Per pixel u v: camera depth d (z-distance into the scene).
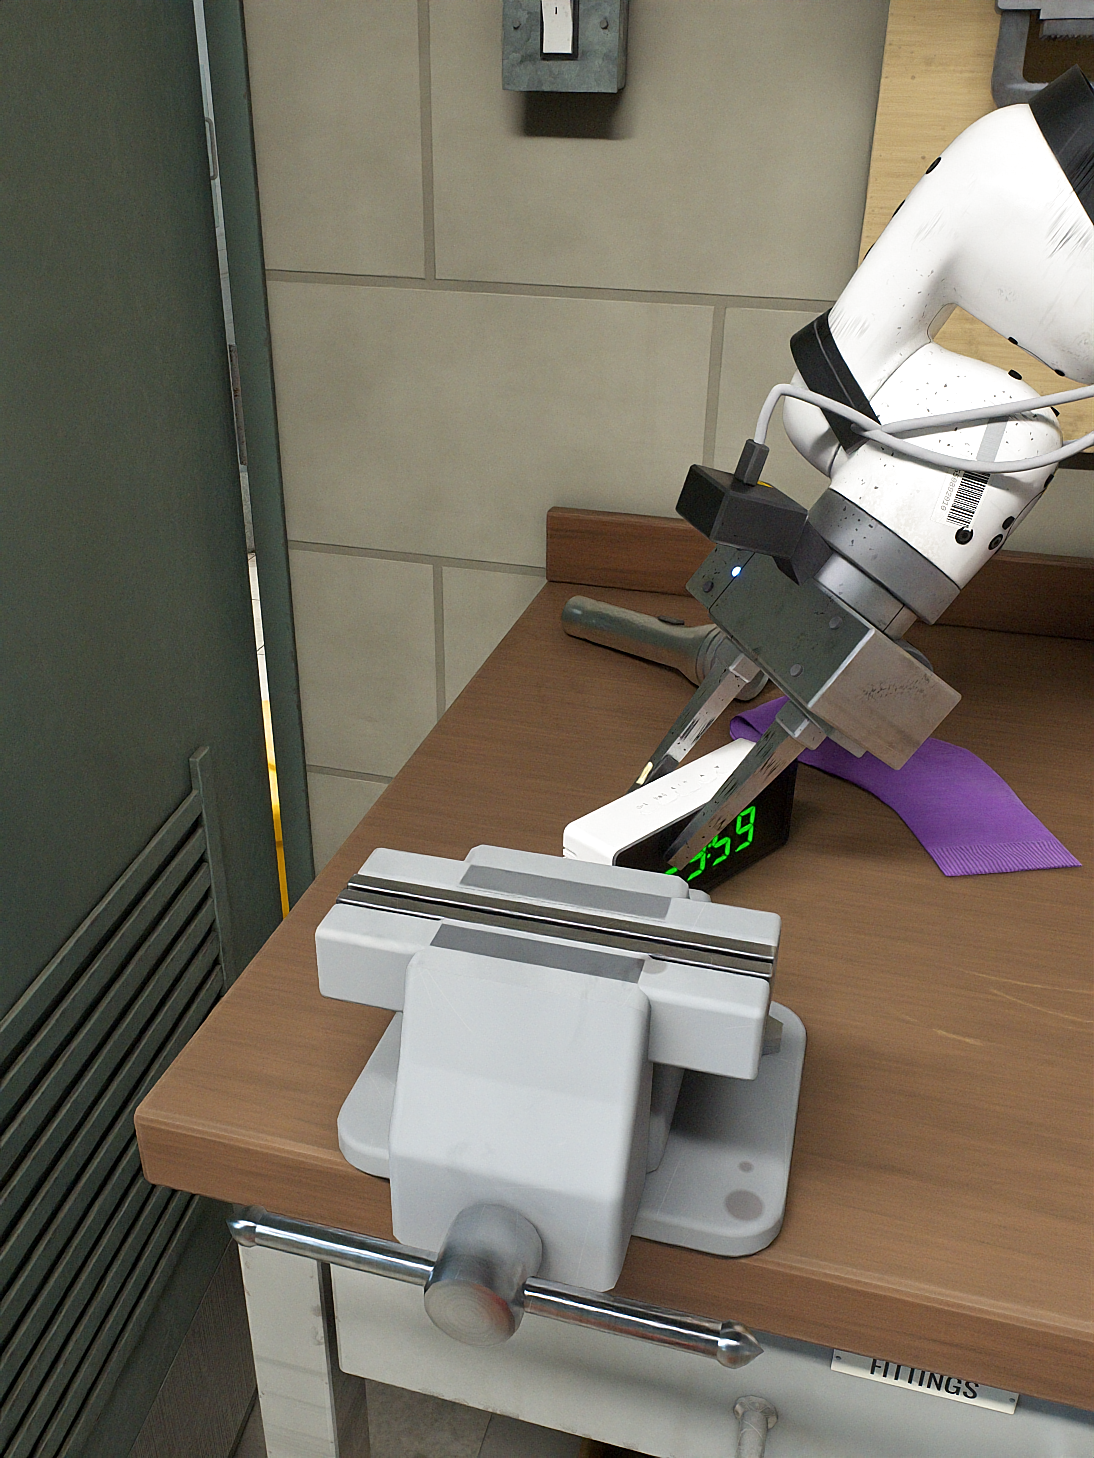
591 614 0.898
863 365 0.544
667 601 0.994
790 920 0.615
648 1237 0.441
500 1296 0.356
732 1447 0.526
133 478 0.888
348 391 1.024
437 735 0.784
